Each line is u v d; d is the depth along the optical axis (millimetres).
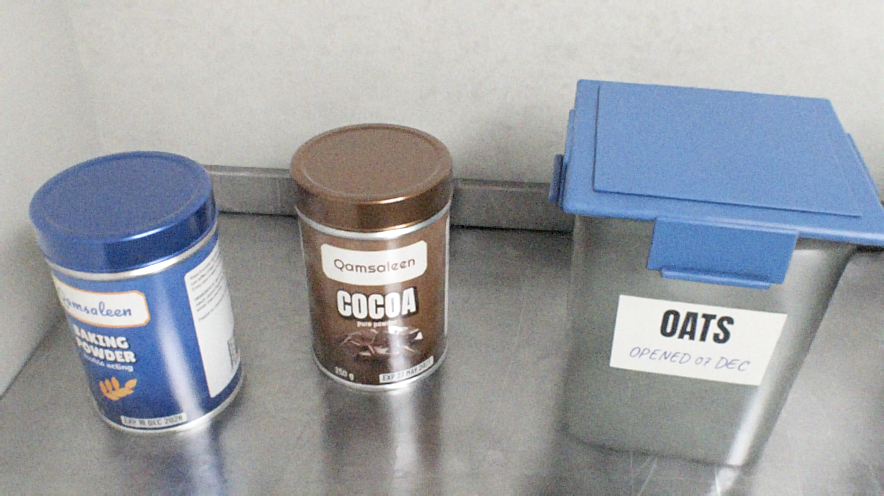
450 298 531
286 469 416
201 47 553
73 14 547
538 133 566
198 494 403
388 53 543
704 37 517
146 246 368
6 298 497
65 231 365
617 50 527
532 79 544
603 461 422
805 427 442
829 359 487
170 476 412
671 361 380
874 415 450
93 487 406
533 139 569
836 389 466
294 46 546
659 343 375
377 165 417
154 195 392
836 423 445
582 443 432
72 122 560
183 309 398
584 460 422
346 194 392
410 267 419
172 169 413
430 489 407
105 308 383
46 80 526
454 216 596
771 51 518
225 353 438
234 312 518
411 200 394
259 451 426
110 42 557
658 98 414
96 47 560
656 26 515
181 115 584
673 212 330
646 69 532
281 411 449
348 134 446
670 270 337
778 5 501
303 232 424
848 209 329
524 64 538
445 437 434
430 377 471
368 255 407
